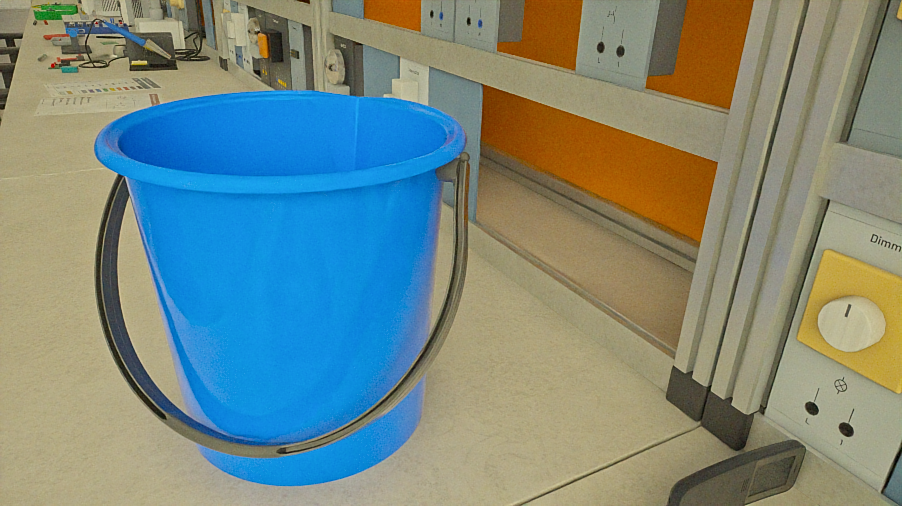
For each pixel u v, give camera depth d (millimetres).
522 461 548
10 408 587
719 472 475
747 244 527
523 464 545
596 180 1054
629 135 971
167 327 488
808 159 461
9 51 2919
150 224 434
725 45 801
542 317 769
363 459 525
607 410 615
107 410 589
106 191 1104
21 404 592
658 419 605
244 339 446
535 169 1172
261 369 457
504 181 1229
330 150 627
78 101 1708
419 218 465
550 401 624
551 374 665
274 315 435
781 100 475
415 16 1377
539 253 935
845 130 458
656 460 555
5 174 1164
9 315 731
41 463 527
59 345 681
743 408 551
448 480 526
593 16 646
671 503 467
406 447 559
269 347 448
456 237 455
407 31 993
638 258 932
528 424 592
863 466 485
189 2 2787
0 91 2099
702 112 544
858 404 480
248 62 1956
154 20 2557
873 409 471
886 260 444
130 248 902
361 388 489
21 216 992
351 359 471
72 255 875
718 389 571
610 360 692
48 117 1546
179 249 425
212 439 479
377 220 431
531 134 1185
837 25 427
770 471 507
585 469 542
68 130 1447
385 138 604
